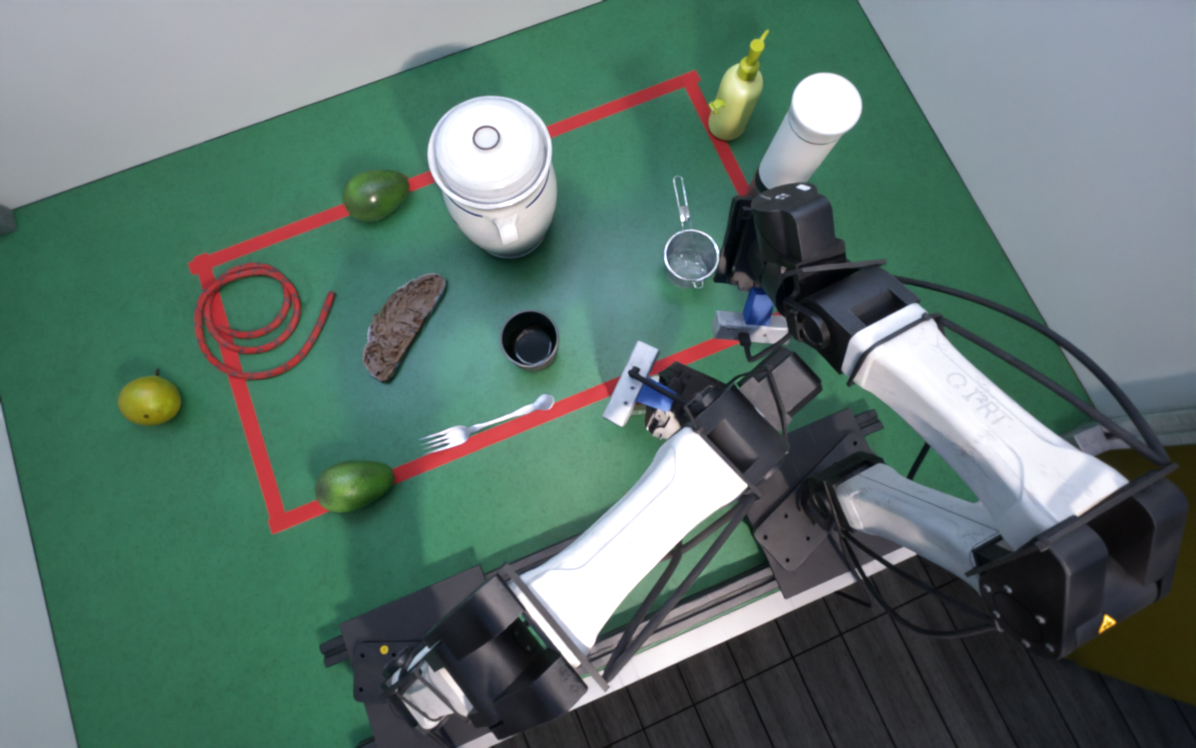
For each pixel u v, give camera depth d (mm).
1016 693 1494
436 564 792
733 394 450
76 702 758
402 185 851
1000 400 400
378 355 832
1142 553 358
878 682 1498
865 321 468
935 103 895
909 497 542
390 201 846
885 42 942
